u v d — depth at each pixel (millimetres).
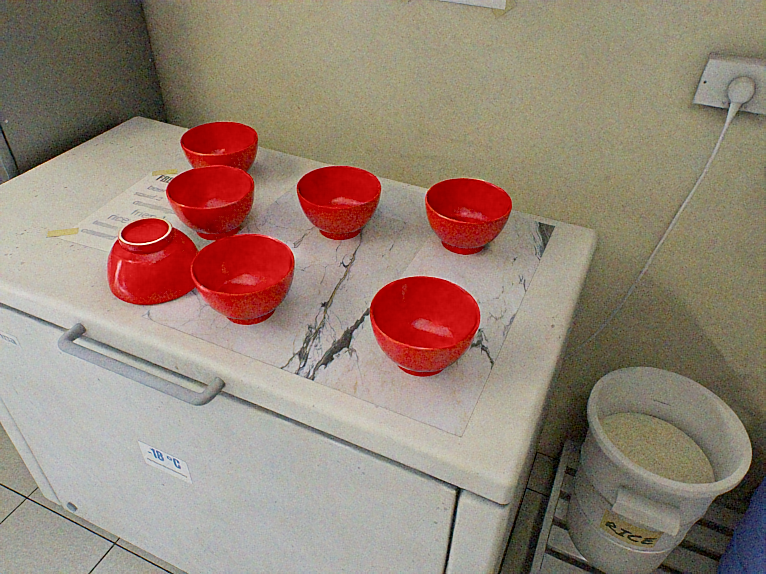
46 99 1301
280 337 898
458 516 817
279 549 1132
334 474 891
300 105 1435
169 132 1420
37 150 1315
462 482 759
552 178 1271
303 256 1055
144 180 1245
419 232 1121
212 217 1018
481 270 1036
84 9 1325
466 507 794
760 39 988
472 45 1184
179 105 1598
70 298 958
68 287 979
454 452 751
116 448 1185
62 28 1290
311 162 1324
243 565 1256
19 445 1416
